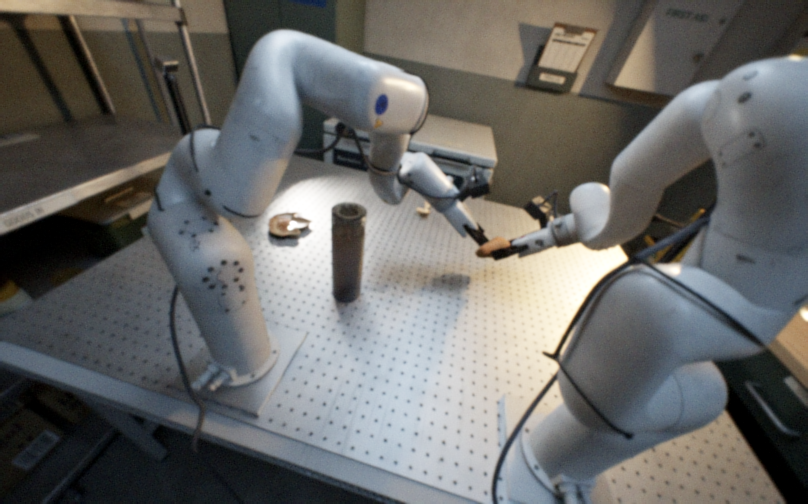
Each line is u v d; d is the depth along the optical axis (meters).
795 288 0.231
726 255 0.253
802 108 0.207
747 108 0.232
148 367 0.531
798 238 0.219
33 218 0.643
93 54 1.034
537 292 0.852
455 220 0.701
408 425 0.518
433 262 0.892
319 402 0.527
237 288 0.406
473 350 0.662
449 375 0.608
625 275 0.276
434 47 1.794
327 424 0.500
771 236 0.229
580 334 0.317
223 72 1.604
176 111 0.759
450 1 1.651
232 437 0.468
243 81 0.329
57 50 0.942
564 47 1.602
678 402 0.289
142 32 1.112
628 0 1.503
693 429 0.320
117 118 1.078
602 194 0.573
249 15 1.501
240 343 0.470
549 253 1.026
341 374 0.573
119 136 0.962
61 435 0.911
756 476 0.535
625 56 1.551
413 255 0.905
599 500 0.461
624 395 0.271
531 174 2.126
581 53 1.606
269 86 0.328
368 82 0.335
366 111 0.352
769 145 0.220
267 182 0.365
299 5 1.431
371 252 0.887
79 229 0.932
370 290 0.762
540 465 0.477
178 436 1.099
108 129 0.992
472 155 1.417
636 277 0.265
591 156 1.973
